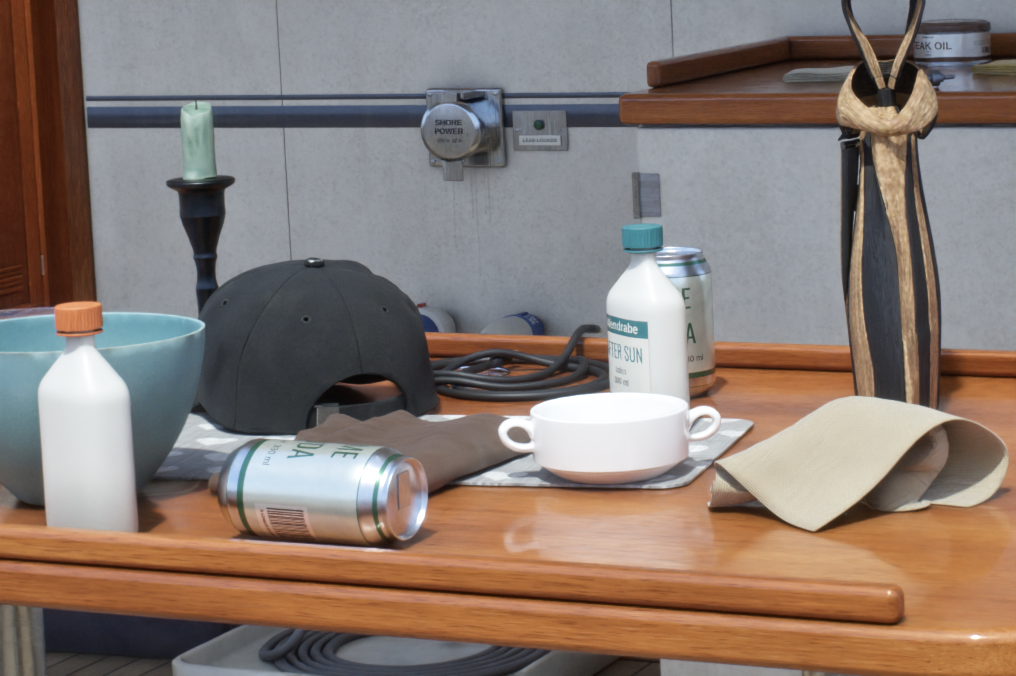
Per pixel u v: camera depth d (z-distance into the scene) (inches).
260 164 170.43
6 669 87.94
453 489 76.43
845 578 65.08
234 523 70.70
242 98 170.39
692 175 134.93
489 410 87.69
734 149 133.90
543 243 163.16
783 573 65.78
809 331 133.31
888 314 80.23
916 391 79.94
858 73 84.00
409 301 87.66
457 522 72.45
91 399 71.13
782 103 132.15
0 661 87.86
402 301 86.86
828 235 132.41
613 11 159.81
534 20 161.90
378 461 69.38
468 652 157.37
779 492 71.34
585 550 68.85
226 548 67.62
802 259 133.07
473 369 92.96
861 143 83.06
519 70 162.63
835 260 132.39
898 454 70.91
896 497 71.89
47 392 72.16
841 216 82.70
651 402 78.50
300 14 168.20
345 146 167.88
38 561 70.10
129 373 74.46
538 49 161.99
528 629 64.30
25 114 268.52
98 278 176.13
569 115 161.56
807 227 132.80
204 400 86.67
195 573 68.21
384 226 167.36
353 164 167.79
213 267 96.54
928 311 82.11
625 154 160.44
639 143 135.89
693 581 62.64
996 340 129.57
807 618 61.76
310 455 70.06
